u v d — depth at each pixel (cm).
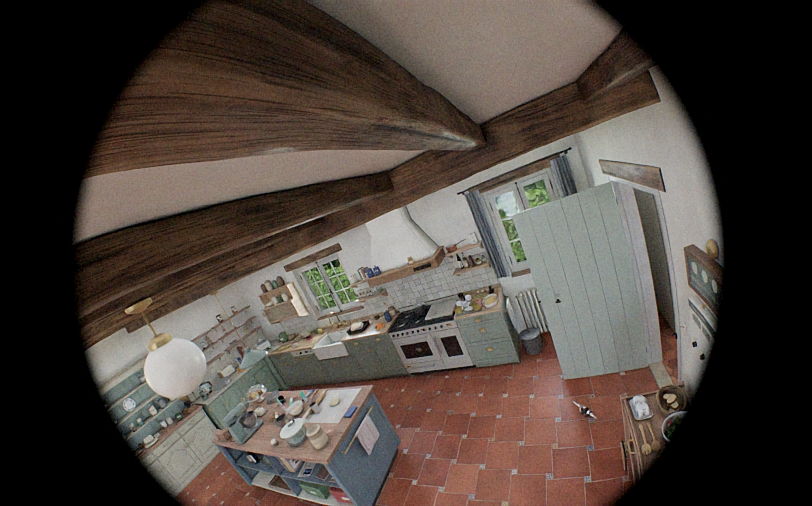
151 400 417.7
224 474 386.2
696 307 121.2
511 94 96.7
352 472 247.2
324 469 269.0
